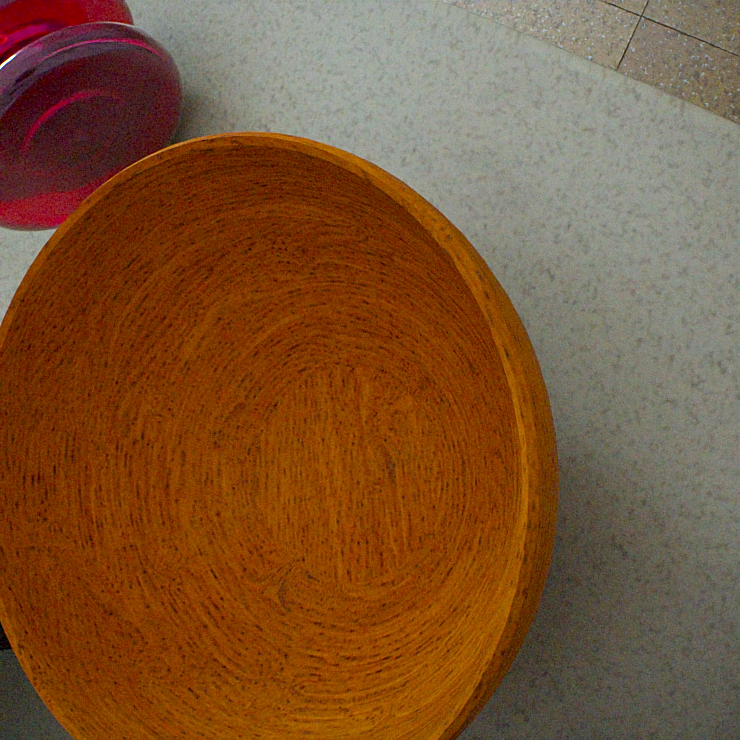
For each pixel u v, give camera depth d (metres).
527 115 0.222
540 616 0.212
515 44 0.224
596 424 0.209
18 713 0.290
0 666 0.294
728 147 0.198
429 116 0.234
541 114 0.220
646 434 0.204
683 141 0.203
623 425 0.206
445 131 0.232
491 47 0.227
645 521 0.202
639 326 0.206
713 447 0.196
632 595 0.202
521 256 0.220
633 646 0.201
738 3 1.065
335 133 0.247
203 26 0.271
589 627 0.206
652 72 1.115
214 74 0.267
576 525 0.210
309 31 0.253
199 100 0.269
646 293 0.206
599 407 0.209
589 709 0.205
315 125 0.250
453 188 0.230
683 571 0.197
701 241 0.200
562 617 0.210
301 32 0.254
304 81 0.253
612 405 0.208
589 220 0.213
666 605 0.198
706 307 0.199
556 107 0.218
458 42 0.231
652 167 0.206
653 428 0.203
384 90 0.241
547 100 0.219
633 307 0.207
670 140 0.205
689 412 0.199
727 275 0.197
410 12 0.238
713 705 0.191
